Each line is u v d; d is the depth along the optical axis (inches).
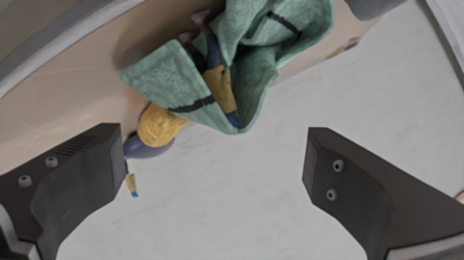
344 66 30.80
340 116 30.56
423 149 29.53
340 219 4.49
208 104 9.60
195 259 30.96
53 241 3.60
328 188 4.65
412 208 3.06
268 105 31.24
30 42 7.62
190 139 31.69
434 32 30.01
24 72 7.88
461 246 2.40
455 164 28.99
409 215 2.94
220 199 31.11
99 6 7.49
